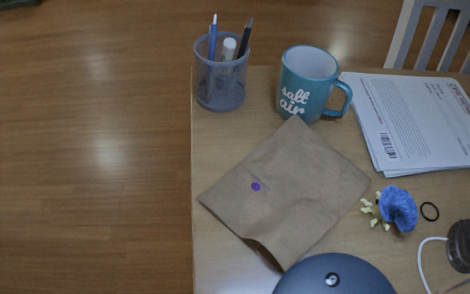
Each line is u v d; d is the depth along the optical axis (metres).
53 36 1.926
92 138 1.413
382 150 0.462
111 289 1.018
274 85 0.553
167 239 1.146
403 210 0.350
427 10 2.451
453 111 0.528
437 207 0.417
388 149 0.464
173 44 1.871
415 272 0.358
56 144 1.383
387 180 0.443
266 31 2.000
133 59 1.773
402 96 0.541
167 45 1.863
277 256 0.344
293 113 0.479
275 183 0.431
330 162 0.438
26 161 1.317
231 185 0.420
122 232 1.151
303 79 0.423
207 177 0.434
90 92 1.598
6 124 1.445
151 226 1.173
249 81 0.557
